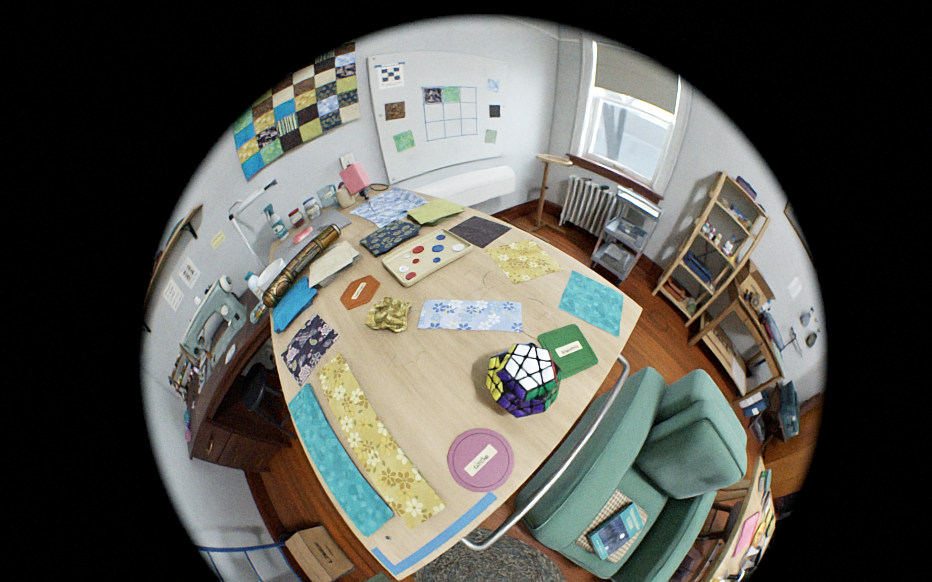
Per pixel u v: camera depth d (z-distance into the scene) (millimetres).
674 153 599
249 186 282
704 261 1067
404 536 199
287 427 1030
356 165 489
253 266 593
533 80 600
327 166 571
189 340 239
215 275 379
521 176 1594
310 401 268
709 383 386
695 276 1074
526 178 1655
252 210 394
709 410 320
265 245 592
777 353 461
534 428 267
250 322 498
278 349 322
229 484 455
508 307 353
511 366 220
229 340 465
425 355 314
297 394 272
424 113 619
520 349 229
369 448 243
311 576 413
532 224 1989
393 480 226
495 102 737
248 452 621
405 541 195
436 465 245
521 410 233
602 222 1620
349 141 535
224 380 401
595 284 386
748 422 918
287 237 598
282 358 313
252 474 740
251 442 631
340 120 374
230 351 426
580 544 471
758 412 762
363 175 545
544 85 670
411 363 308
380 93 352
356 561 688
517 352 228
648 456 497
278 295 345
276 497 779
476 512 218
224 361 419
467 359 311
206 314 308
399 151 767
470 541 254
